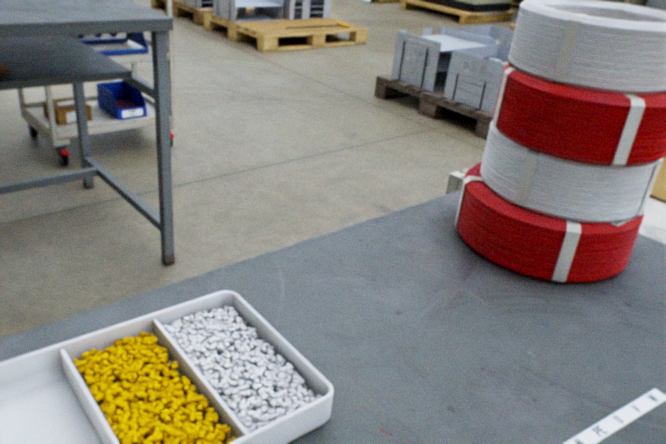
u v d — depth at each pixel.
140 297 0.588
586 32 0.584
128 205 2.574
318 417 0.453
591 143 0.606
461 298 0.636
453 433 0.471
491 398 0.508
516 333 0.591
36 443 0.425
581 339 0.592
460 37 4.388
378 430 0.466
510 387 0.522
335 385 0.505
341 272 0.659
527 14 0.634
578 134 0.606
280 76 4.622
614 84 0.596
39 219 2.406
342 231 0.742
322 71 4.870
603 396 0.523
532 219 0.657
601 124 0.596
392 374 0.523
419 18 7.624
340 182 2.980
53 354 0.475
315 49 5.553
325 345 0.549
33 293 1.984
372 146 3.464
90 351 0.488
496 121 0.682
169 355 0.506
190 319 0.536
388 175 3.111
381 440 0.458
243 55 5.103
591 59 0.591
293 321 0.576
